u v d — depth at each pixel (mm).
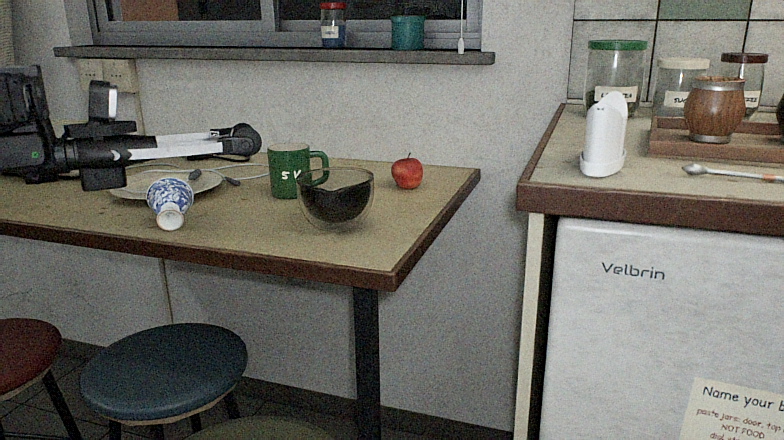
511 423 1518
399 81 1332
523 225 1343
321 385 1683
